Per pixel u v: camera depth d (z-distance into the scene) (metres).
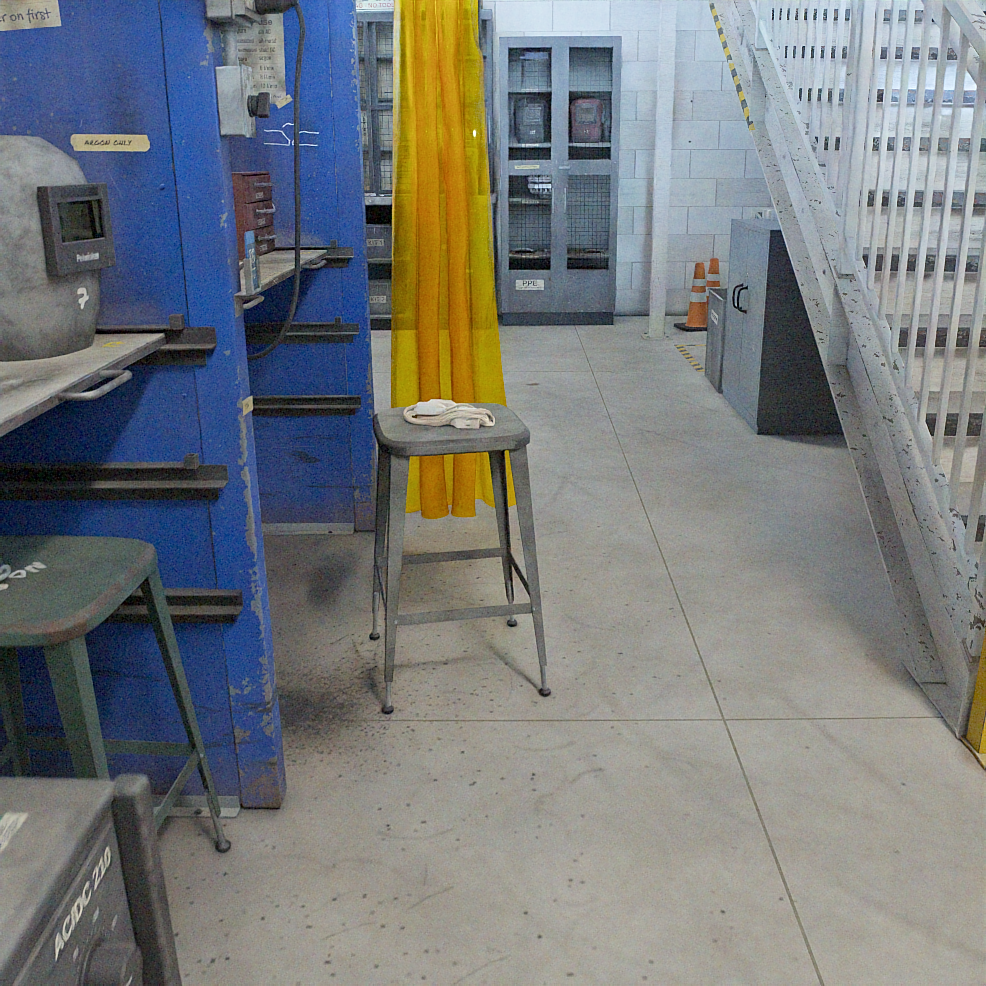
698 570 2.910
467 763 1.993
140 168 1.486
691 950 1.508
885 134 2.517
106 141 1.473
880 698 2.209
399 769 1.975
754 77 3.793
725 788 1.902
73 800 0.627
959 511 2.346
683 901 1.610
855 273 2.716
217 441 1.619
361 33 6.605
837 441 4.201
